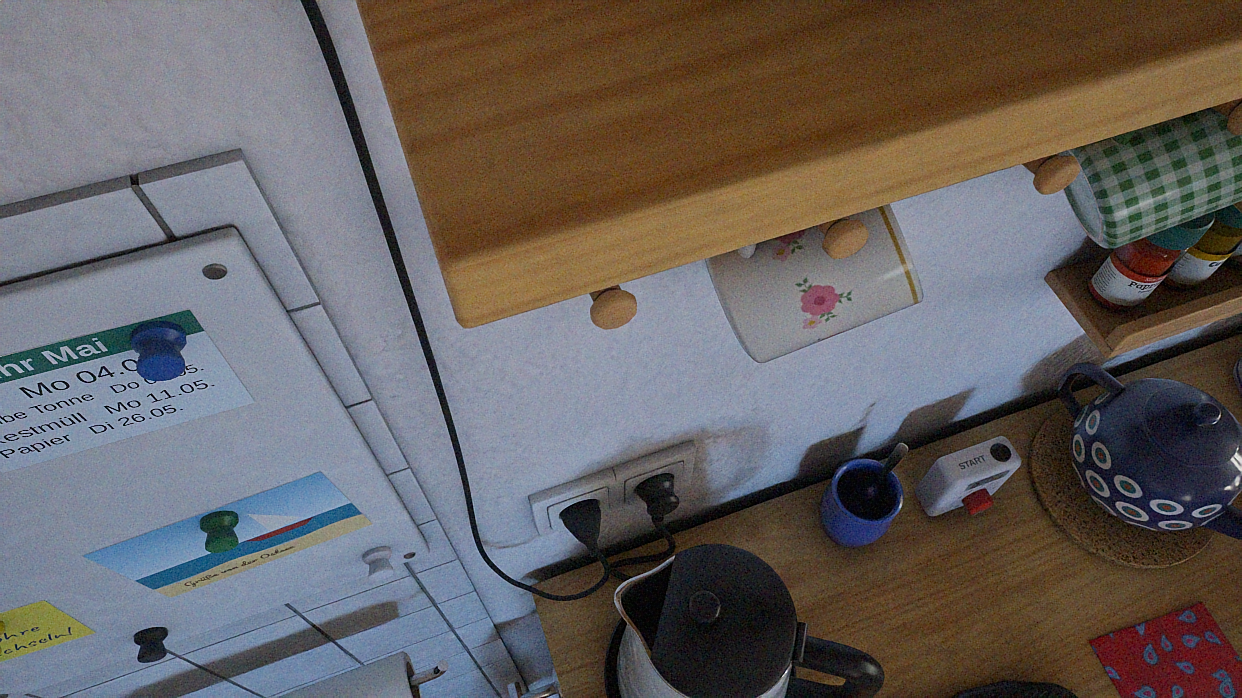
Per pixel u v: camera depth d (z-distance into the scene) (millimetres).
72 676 649
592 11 164
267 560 604
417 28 162
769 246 434
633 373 607
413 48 159
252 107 327
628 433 687
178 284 363
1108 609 853
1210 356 1006
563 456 679
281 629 748
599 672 824
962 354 803
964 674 821
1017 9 164
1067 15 163
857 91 152
